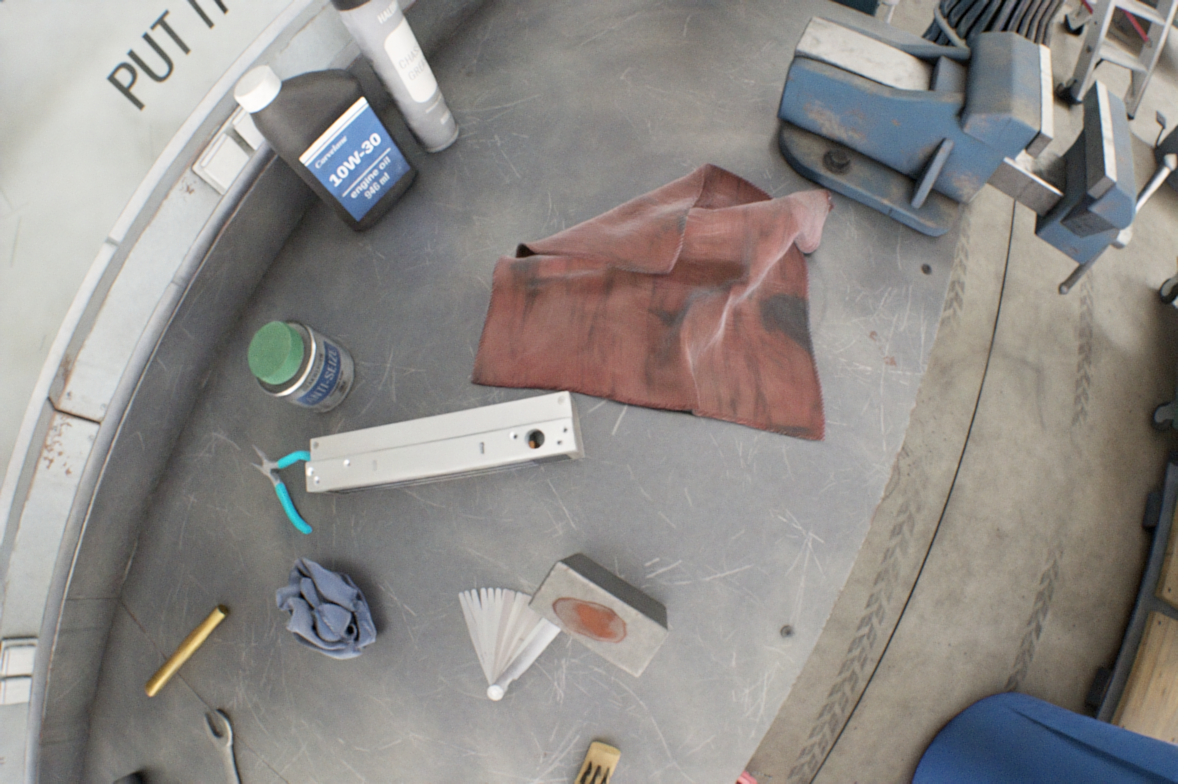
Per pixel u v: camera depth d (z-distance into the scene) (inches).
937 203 18.34
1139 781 16.98
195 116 15.63
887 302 18.26
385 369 19.48
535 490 17.72
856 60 16.32
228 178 17.03
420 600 17.02
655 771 14.72
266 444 19.19
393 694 16.14
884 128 17.21
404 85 17.95
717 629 15.91
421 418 18.80
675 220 17.80
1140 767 17.79
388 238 21.13
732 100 21.43
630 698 15.54
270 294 21.15
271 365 15.90
